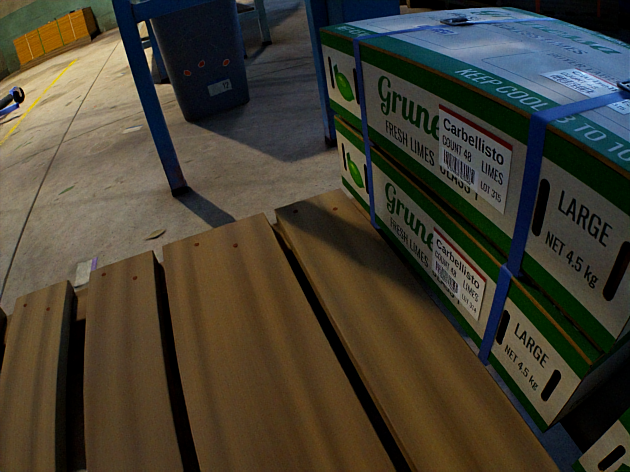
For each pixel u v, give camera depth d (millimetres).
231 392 350
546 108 198
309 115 1165
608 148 158
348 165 515
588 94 209
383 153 408
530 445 259
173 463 296
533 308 241
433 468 266
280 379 355
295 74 1513
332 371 354
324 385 343
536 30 355
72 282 734
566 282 205
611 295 178
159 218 861
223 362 377
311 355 371
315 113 1171
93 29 5323
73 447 450
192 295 455
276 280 455
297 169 929
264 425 320
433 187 327
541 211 297
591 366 195
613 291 176
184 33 1107
